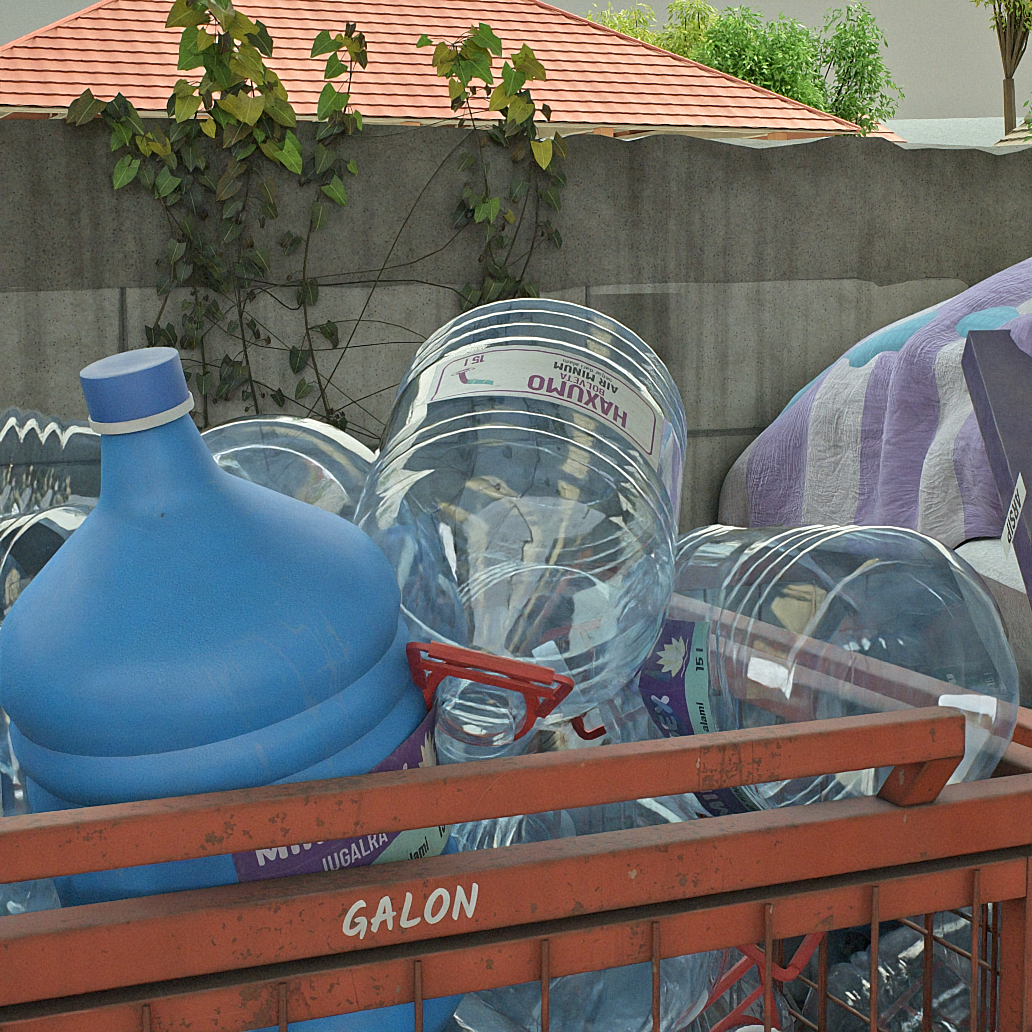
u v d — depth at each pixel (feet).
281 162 7.364
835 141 8.356
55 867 3.262
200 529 3.699
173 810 3.340
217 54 7.092
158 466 3.714
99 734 3.571
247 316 7.390
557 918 3.785
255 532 3.736
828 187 8.361
